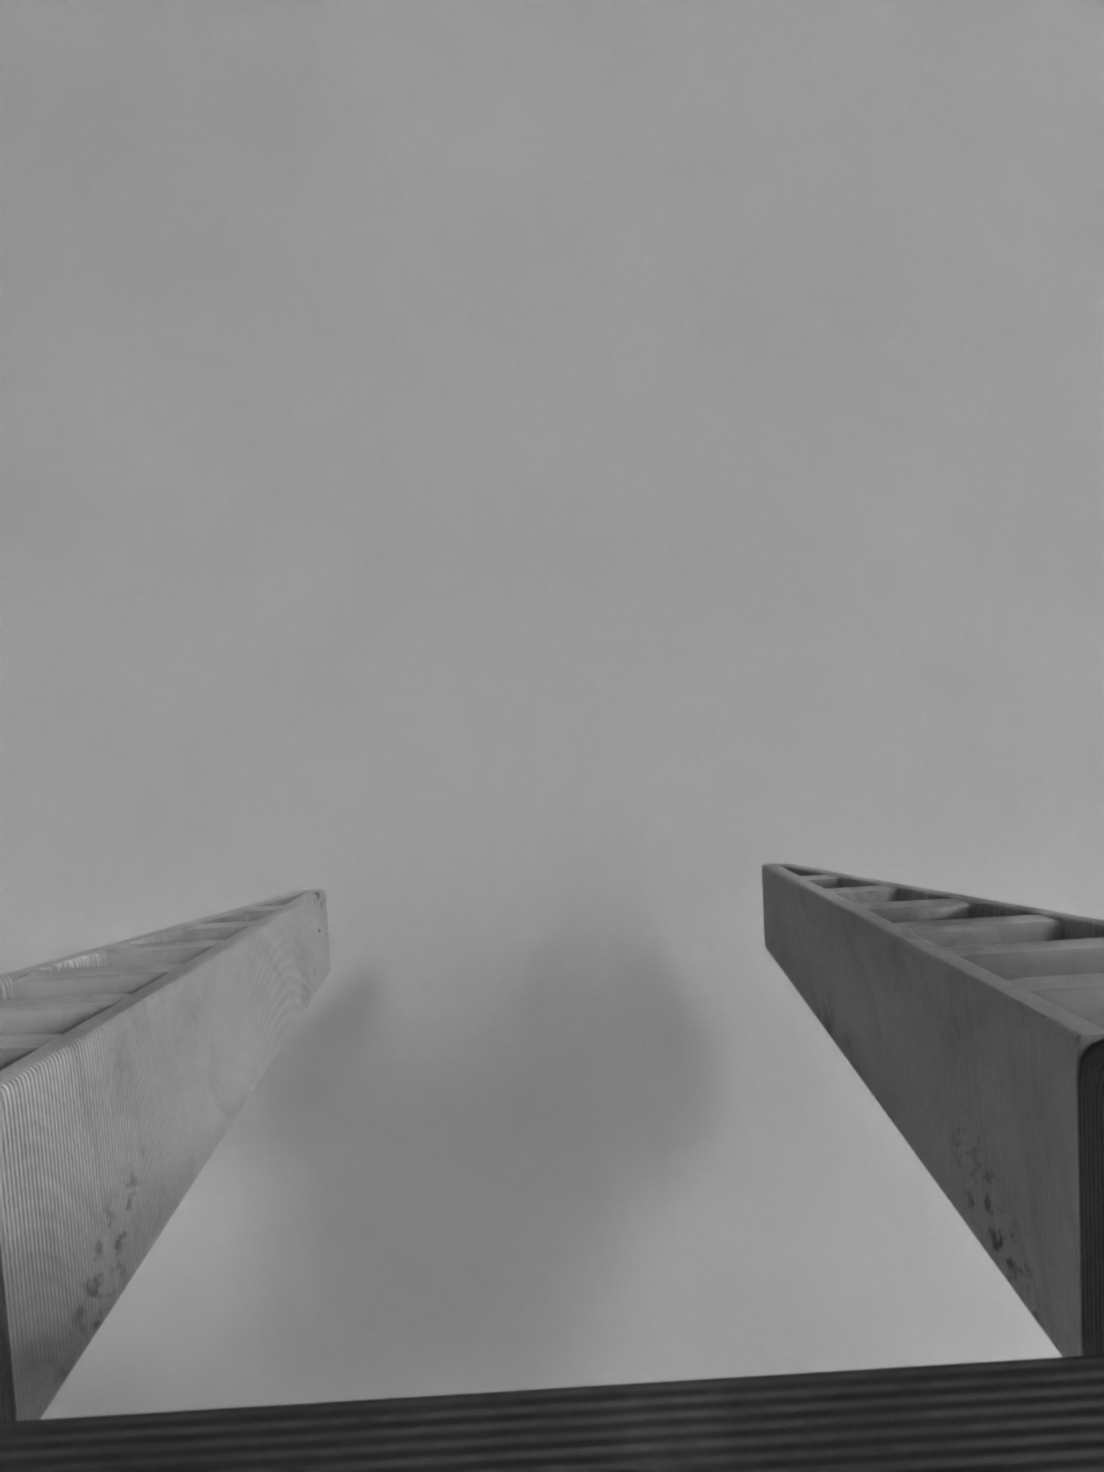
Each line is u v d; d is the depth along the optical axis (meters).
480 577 0.195
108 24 0.156
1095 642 0.204
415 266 0.172
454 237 0.170
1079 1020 0.053
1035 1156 0.056
